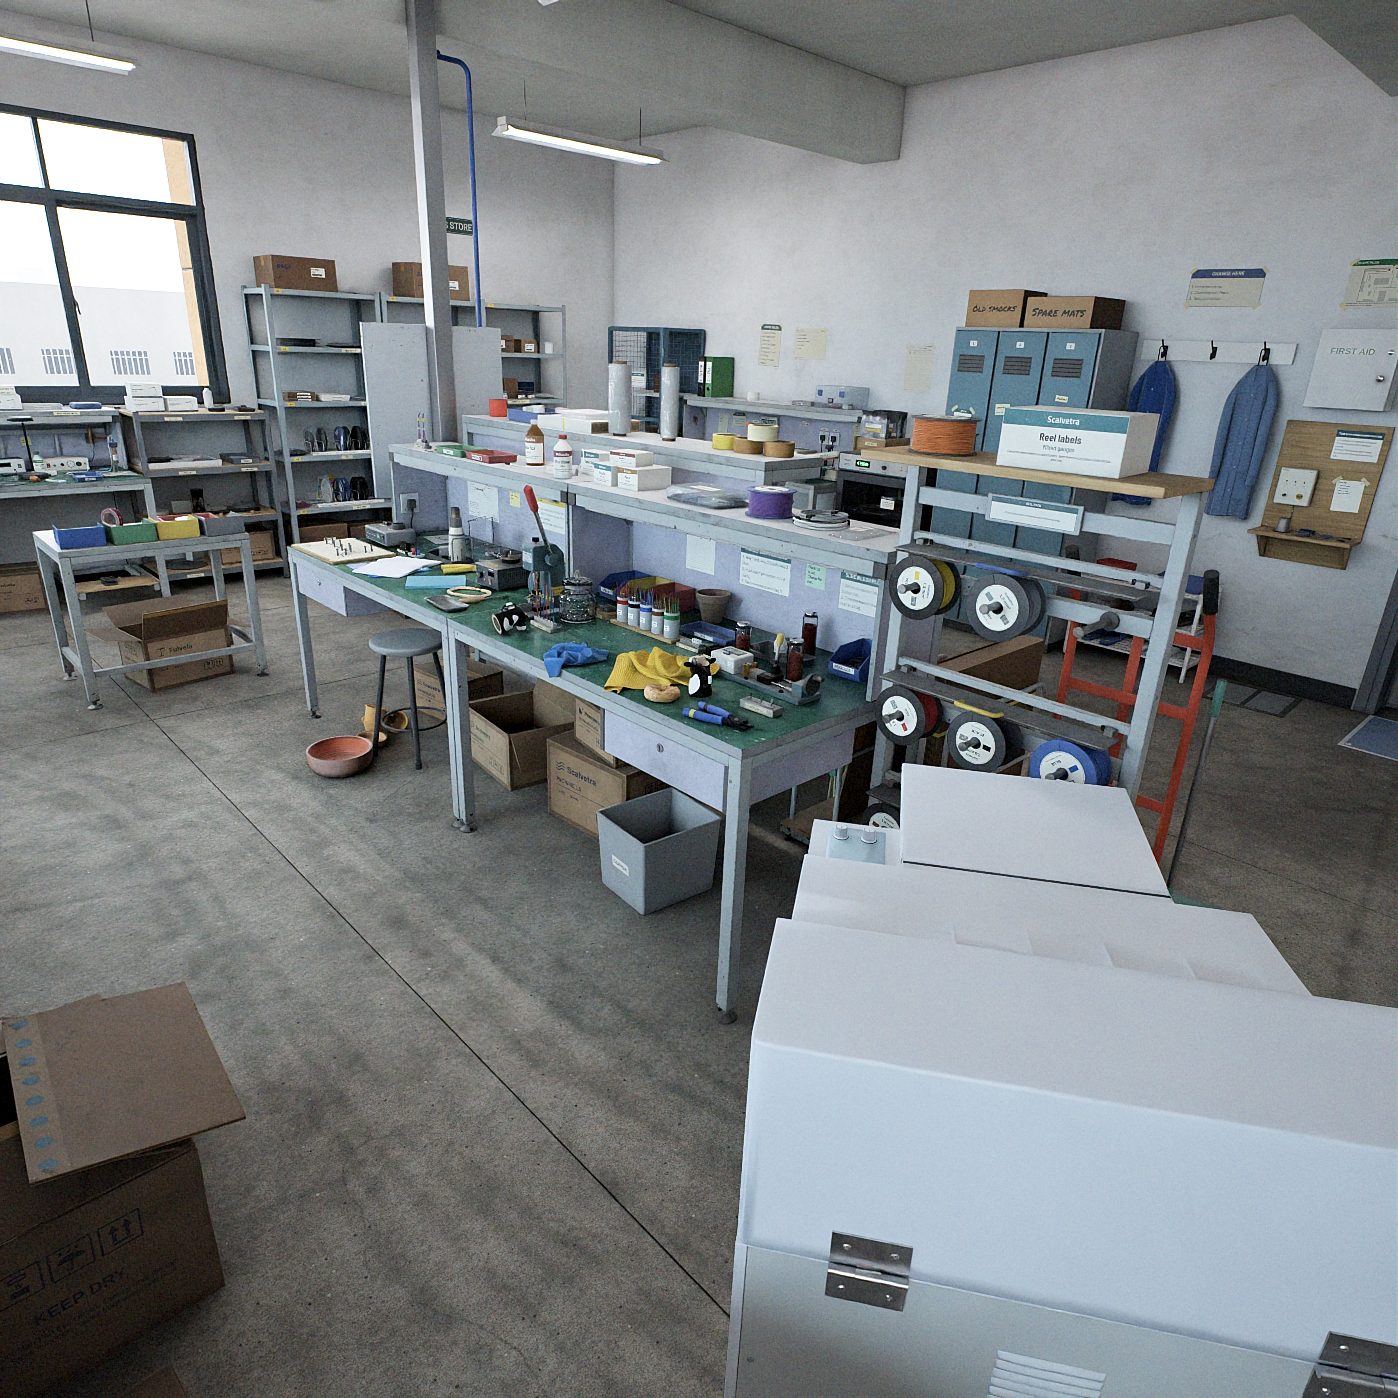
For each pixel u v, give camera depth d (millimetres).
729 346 7366
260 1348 1596
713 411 7577
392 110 6532
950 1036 776
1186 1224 739
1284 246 4584
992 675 2925
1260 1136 697
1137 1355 797
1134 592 1824
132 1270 1555
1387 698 4841
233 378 6334
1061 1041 776
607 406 8516
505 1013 2410
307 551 3796
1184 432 5102
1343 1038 793
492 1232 1819
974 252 5738
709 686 2398
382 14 3679
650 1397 1545
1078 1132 728
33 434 5626
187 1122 1541
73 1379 1538
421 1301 1684
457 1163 1967
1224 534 5071
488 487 4056
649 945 2705
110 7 4932
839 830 1597
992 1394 848
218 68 5774
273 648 5083
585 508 3158
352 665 4873
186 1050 1702
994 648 2994
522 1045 2303
